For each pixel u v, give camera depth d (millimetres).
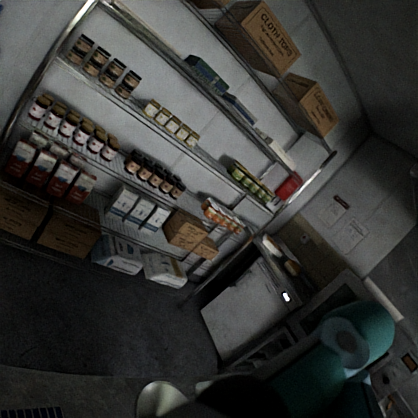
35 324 1257
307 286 2232
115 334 1615
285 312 1882
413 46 1114
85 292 1714
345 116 2274
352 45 1602
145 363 1586
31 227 1436
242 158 2148
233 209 2390
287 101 1703
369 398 55
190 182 2108
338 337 61
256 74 1752
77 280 1744
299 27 1628
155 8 1301
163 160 1910
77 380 401
